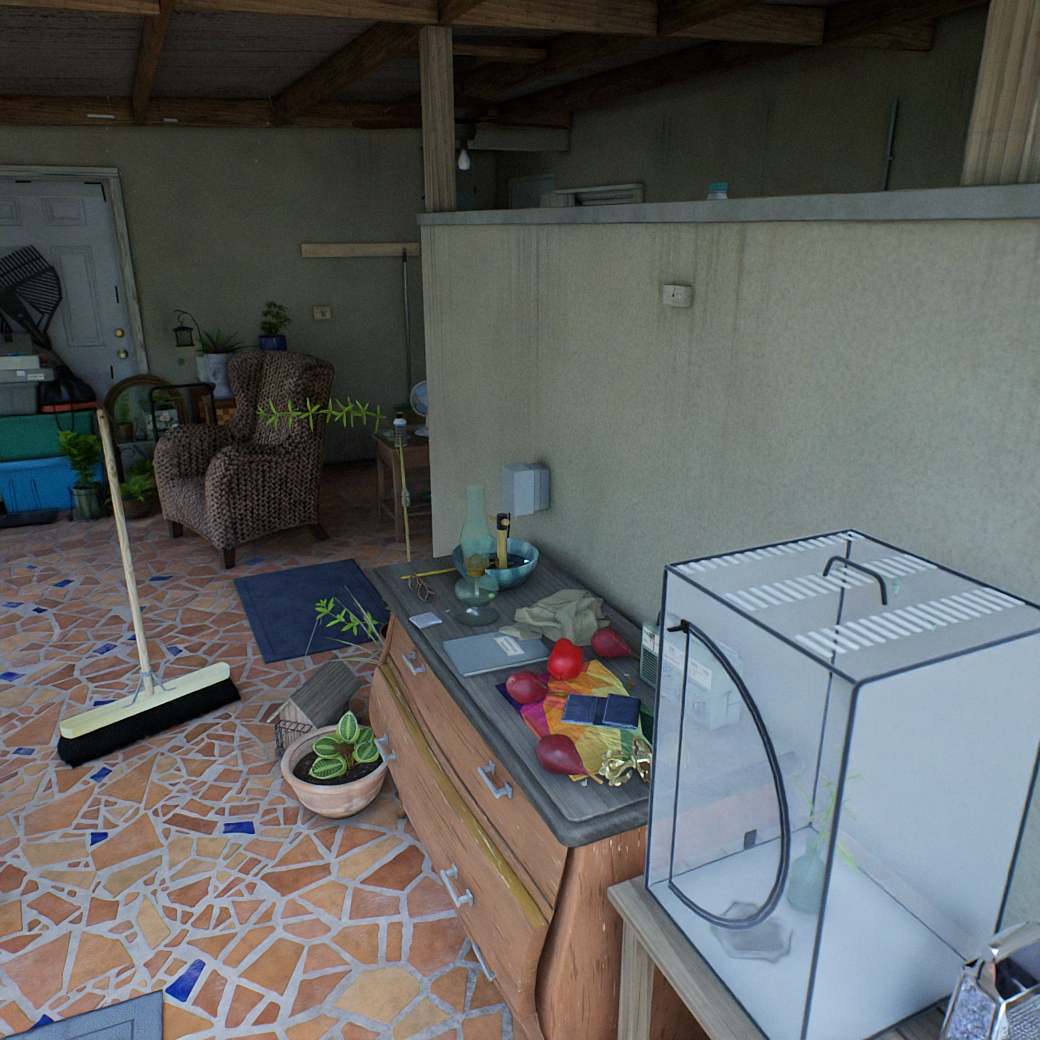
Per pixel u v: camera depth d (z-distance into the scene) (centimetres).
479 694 170.3
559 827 134.0
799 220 135.0
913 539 124.6
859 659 129.2
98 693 328.7
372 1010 195.6
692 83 507.7
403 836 251.3
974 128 108.6
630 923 126.7
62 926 219.6
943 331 115.1
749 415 154.4
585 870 141.7
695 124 510.4
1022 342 105.2
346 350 627.0
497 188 783.8
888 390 124.9
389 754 217.2
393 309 632.6
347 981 203.2
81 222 536.0
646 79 447.8
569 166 656.2
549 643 191.1
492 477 276.1
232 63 409.6
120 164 531.1
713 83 490.5
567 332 214.4
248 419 501.9
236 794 270.1
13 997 199.5
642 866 147.1
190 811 262.2
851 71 400.5
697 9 285.0
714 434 164.7
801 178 438.5
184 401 582.9
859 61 395.6
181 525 492.6
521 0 282.9
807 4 326.0
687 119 516.7
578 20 293.0
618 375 194.5
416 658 214.2
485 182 778.8
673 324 172.0
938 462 118.8
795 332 140.7
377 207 605.2
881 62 384.7
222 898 228.4
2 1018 194.2
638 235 179.0
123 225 539.9
